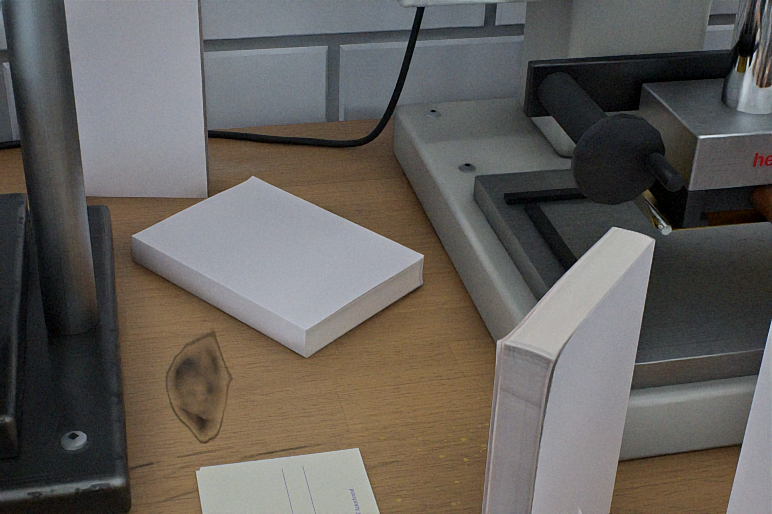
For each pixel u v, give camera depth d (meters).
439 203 0.973
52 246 0.767
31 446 0.704
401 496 0.722
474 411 0.795
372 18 1.174
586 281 0.582
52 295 0.787
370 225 1.007
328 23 1.166
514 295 0.827
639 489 0.735
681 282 0.811
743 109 0.797
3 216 0.877
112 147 1.010
